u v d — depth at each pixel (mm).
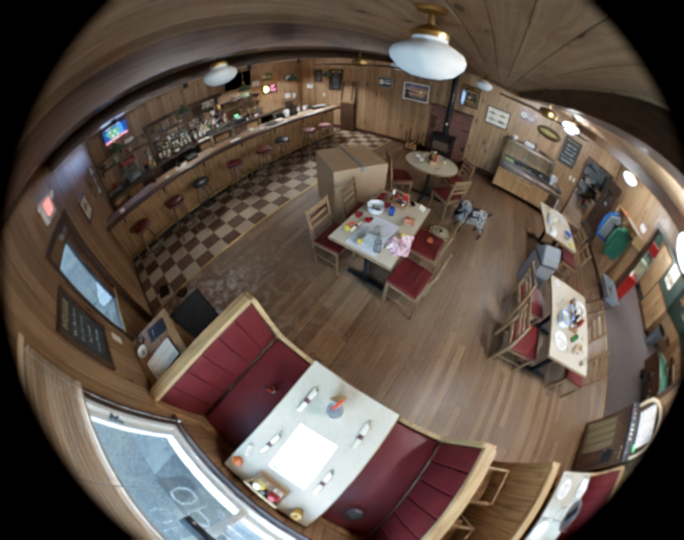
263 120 6375
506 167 4257
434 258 2572
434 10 398
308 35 879
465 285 2867
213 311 2490
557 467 489
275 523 549
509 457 1284
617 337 1859
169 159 4026
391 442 1314
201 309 2490
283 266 3026
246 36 625
